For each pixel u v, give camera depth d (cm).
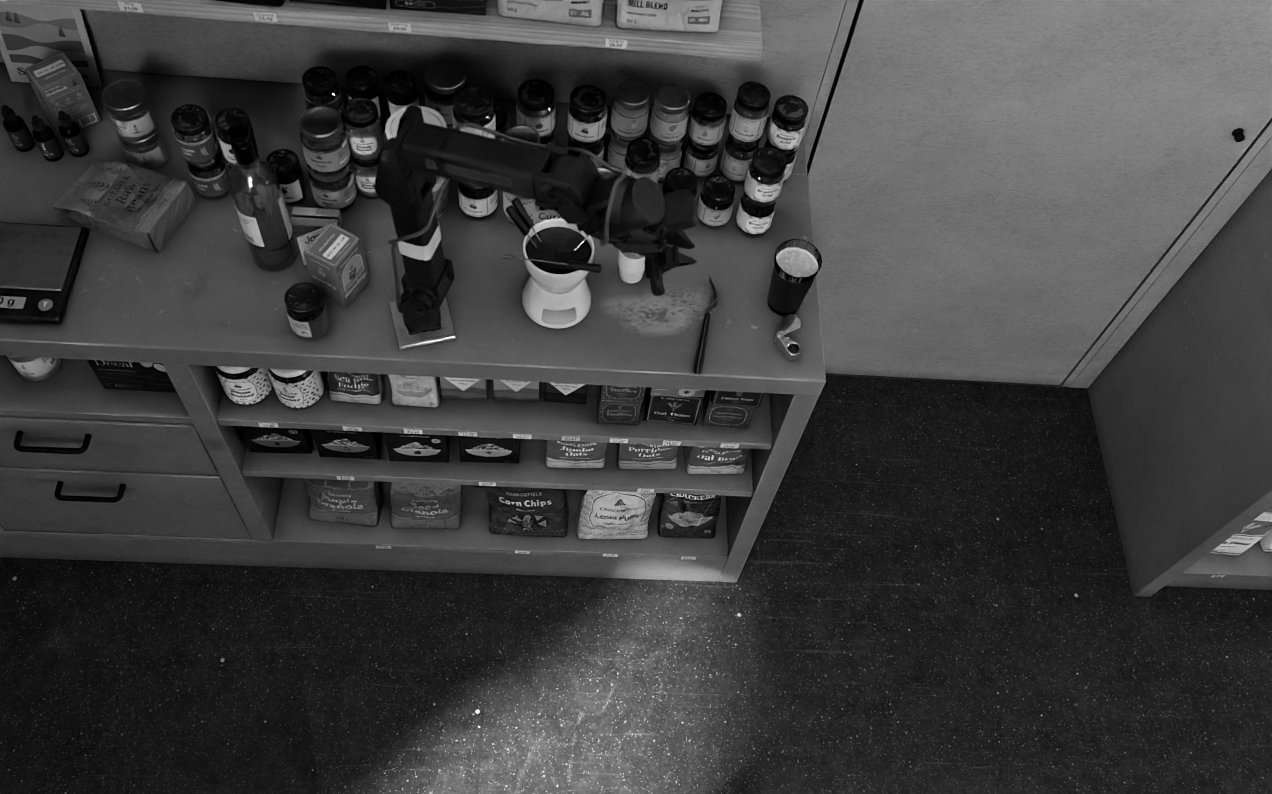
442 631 261.8
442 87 191.7
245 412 207.1
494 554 259.5
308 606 261.6
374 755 246.7
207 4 171.9
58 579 258.8
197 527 246.3
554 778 248.1
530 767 248.7
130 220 189.1
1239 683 275.4
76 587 258.3
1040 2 199.6
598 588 270.9
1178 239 257.4
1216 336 253.3
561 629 264.9
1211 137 229.0
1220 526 248.4
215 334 186.0
